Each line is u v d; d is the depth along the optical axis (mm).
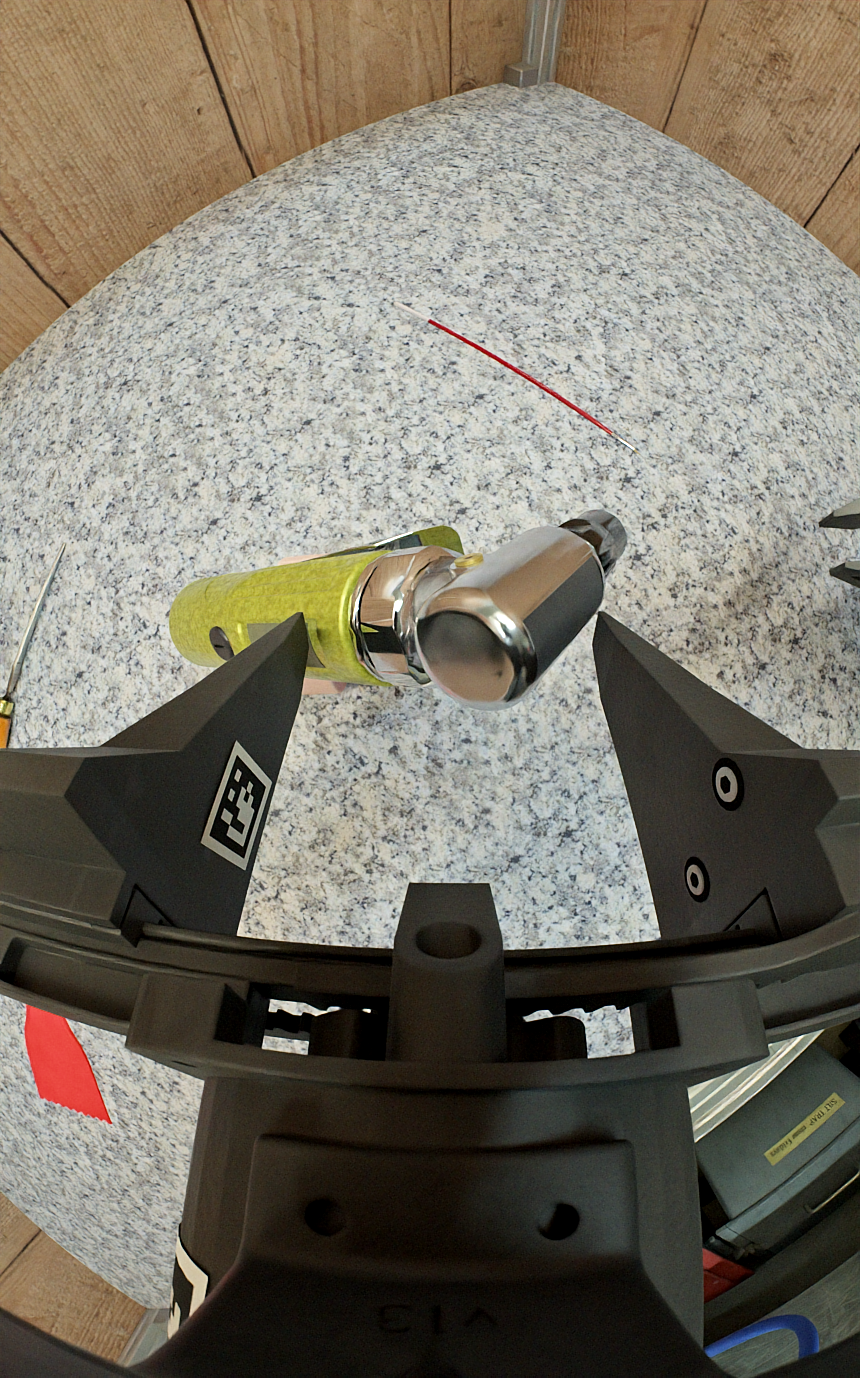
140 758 67
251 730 100
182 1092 274
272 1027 67
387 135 325
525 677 94
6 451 312
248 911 282
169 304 315
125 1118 273
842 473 287
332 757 287
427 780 284
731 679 281
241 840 98
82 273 301
